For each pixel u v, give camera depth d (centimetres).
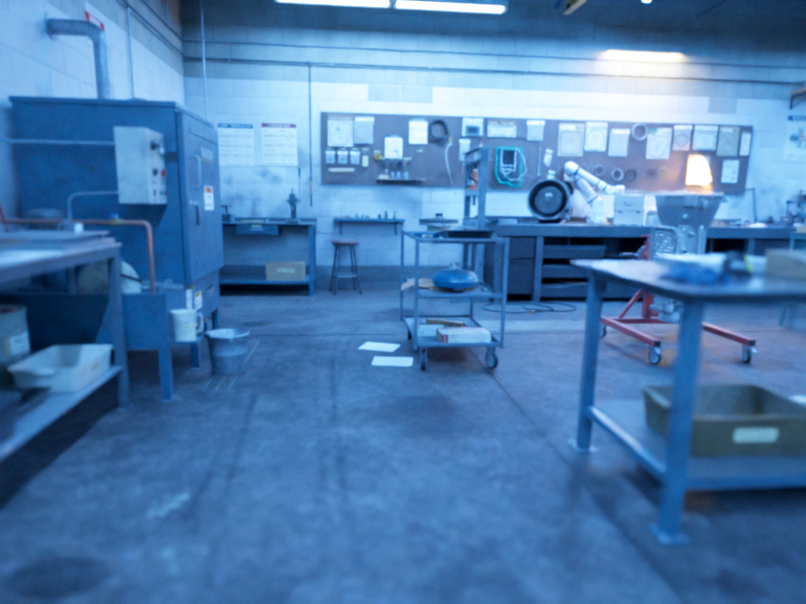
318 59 663.1
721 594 159.0
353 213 700.0
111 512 195.8
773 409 219.3
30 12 333.1
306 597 155.2
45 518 191.5
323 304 604.5
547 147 706.6
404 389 330.9
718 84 717.4
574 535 186.5
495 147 700.0
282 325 498.1
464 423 280.7
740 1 701.1
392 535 184.8
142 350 407.8
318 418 284.3
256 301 616.4
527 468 233.6
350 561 171.1
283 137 674.6
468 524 191.9
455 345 366.0
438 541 181.9
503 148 687.8
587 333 243.3
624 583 163.0
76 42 390.6
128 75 484.6
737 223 653.6
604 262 241.1
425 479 222.9
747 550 179.7
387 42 667.5
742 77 718.9
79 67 394.7
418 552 176.0
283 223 633.0
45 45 349.7
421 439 260.8
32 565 166.9
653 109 714.7
